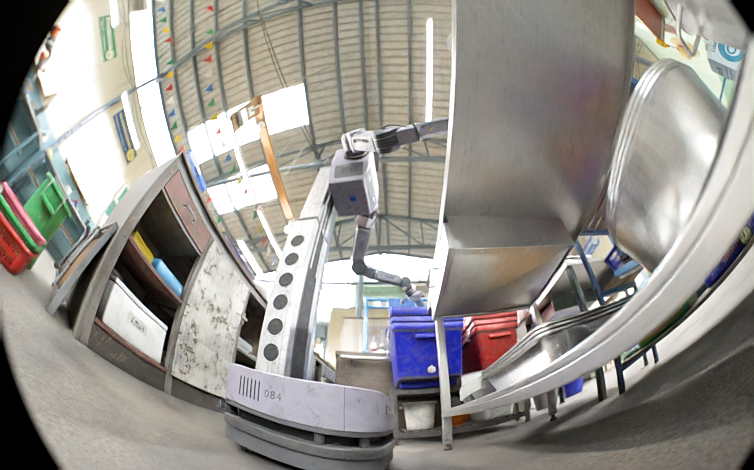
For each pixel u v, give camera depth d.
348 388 0.404
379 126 4.823
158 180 0.496
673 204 0.090
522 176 0.675
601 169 0.612
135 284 0.559
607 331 0.122
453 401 1.702
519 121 0.539
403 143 0.814
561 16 0.239
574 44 0.300
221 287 0.984
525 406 1.101
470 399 0.618
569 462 0.159
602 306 0.291
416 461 0.526
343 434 0.329
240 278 1.190
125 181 1.577
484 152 0.623
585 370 0.137
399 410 1.642
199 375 0.622
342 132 4.790
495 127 0.562
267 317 0.652
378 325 4.428
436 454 0.627
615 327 0.112
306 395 0.374
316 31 2.827
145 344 0.353
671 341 0.491
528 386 0.239
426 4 2.501
